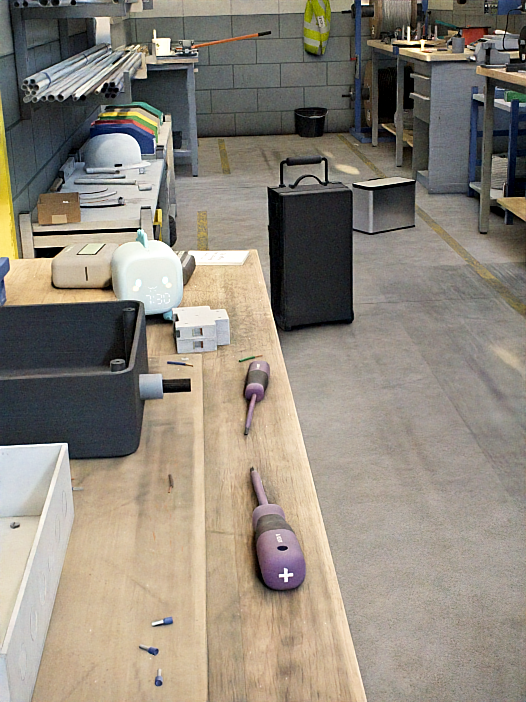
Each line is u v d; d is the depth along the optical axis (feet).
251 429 3.454
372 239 18.488
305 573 2.512
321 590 2.508
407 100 30.581
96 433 3.087
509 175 19.039
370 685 6.574
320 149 29.441
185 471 3.026
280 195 13.037
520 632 7.070
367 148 29.365
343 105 32.646
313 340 13.174
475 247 17.693
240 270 5.469
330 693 2.138
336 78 32.359
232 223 20.138
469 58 17.309
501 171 20.826
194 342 4.216
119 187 13.341
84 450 3.103
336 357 12.533
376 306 14.526
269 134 32.798
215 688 2.164
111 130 16.043
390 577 7.782
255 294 5.020
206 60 31.943
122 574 2.493
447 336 13.175
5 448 2.693
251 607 2.447
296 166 26.634
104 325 3.781
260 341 4.333
